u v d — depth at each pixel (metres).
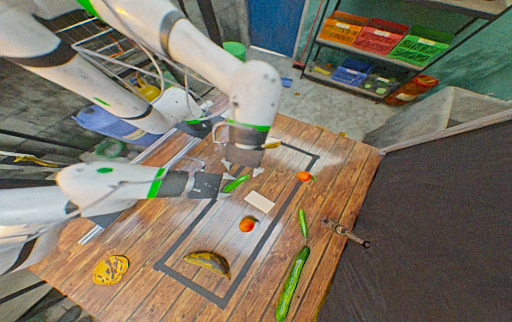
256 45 2.332
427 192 0.437
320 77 1.978
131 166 0.266
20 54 0.208
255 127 0.243
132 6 0.204
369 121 1.855
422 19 1.324
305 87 2.074
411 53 1.353
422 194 0.446
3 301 0.722
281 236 0.585
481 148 0.394
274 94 0.216
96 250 0.543
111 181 0.229
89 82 0.285
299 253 0.543
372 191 0.647
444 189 0.401
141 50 1.383
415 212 0.434
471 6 0.963
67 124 1.290
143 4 0.206
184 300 0.494
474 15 0.988
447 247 0.327
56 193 0.250
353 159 0.743
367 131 1.787
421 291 0.315
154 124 0.481
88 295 0.490
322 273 0.539
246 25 2.062
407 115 1.163
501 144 0.362
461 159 0.422
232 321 0.476
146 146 1.550
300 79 2.139
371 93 1.883
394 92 1.840
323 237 0.589
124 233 0.569
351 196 0.663
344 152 0.759
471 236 0.299
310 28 1.770
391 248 0.421
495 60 1.366
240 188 0.660
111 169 0.237
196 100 1.827
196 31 0.247
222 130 0.788
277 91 0.216
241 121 0.237
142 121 0.441
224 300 0.497
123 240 0.560
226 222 0.599
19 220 0.222
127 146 1.583
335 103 1.965
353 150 0.766
